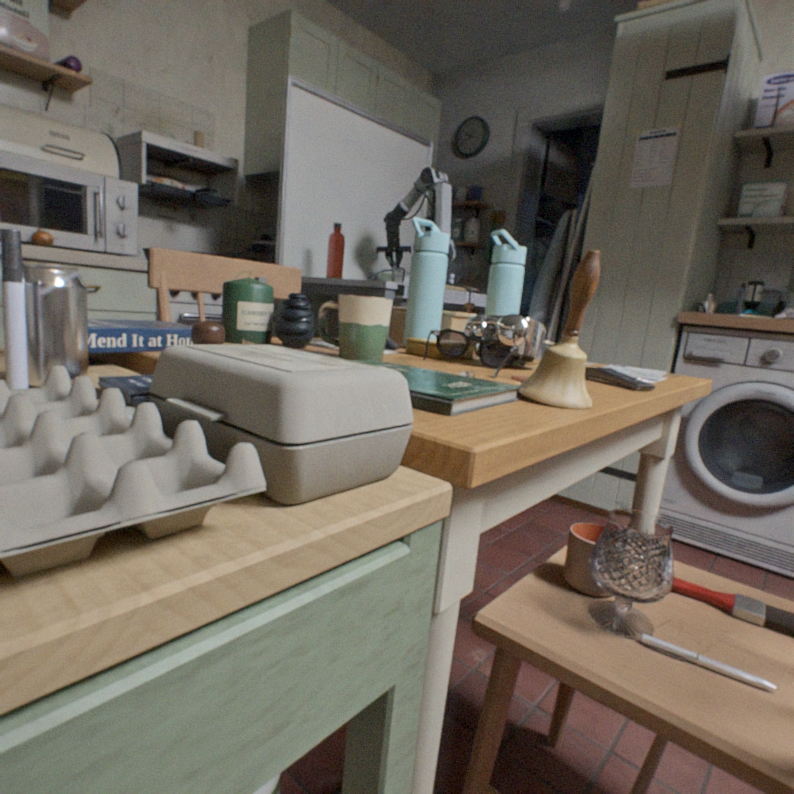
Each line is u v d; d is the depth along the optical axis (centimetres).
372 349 76.1
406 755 35.9
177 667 19.4
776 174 222.2
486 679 119.1
